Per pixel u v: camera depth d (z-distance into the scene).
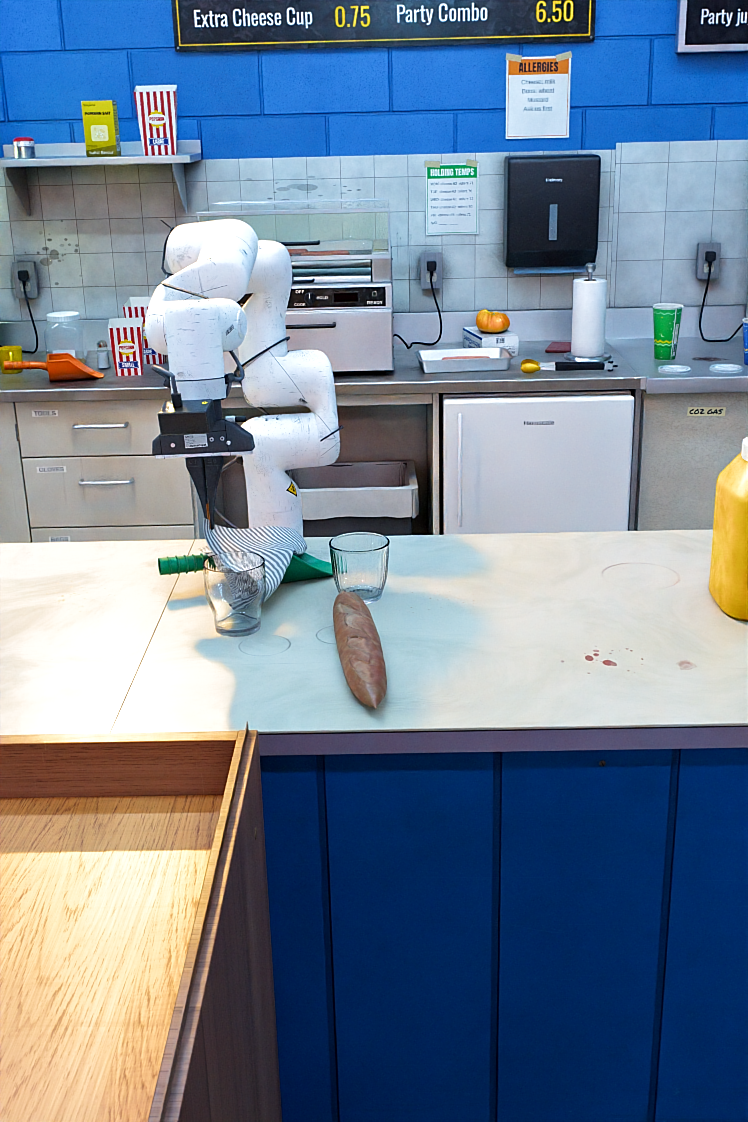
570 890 1.465
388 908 1.476
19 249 4.032
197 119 3.898
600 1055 1.548
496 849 1.446
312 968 1.507
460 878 1.461
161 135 3.718
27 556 1.906
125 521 3.710
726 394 3.557
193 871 1.086
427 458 4.218
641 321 4.082
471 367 3.640
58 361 3.612
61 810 1.186
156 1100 0.752
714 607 1.649
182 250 1.927
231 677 1.480
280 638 1.586
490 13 3.773
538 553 1.864
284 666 1.506
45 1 3.784
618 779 1.413
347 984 1.514
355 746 1.356
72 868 1.094
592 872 1.456
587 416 3.548
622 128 3.896
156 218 3.994
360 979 1.512
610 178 3.940
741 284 4.051
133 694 1.443
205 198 3.972
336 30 3.793
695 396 3.560
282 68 3.844
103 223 4.001
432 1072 1.560
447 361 3.619
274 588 1.670
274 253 2.035
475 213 3.978
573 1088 1.567
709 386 3.507
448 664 1.500
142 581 1.792
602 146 3.915
